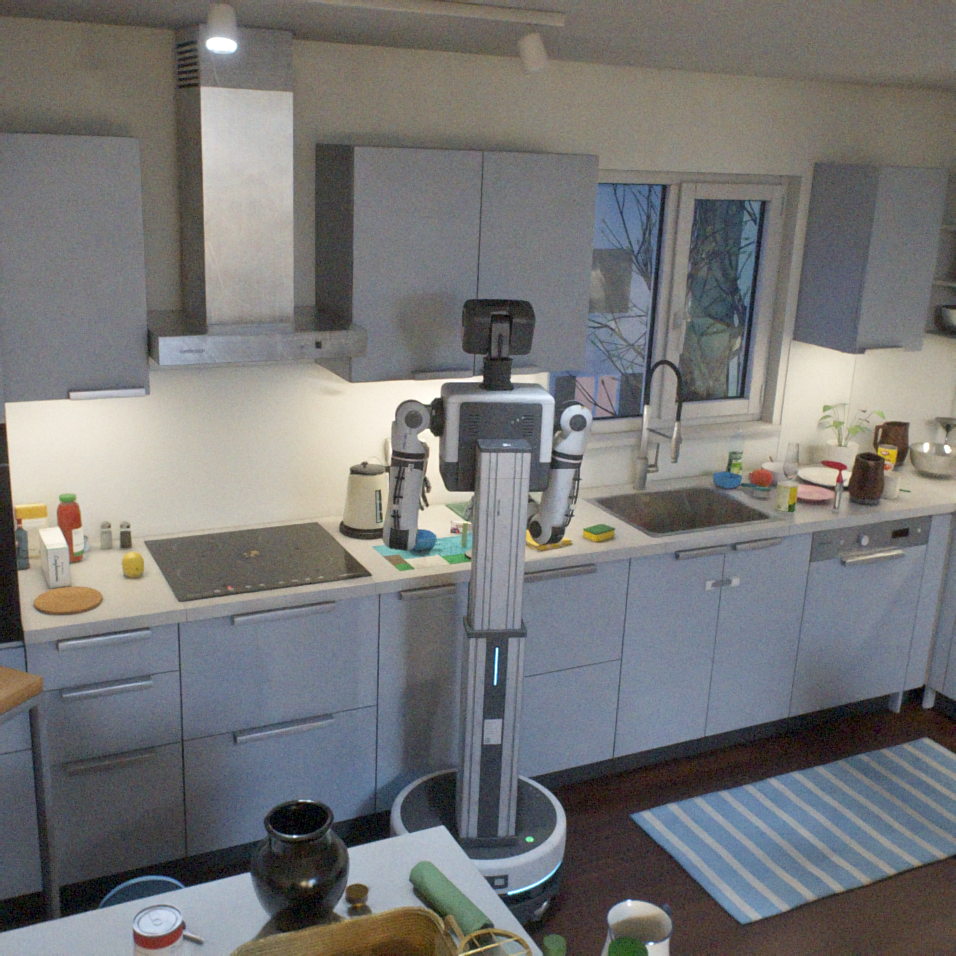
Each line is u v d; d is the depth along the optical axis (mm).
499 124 3810
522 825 3311
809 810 3908
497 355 2996
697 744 4245
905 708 4678
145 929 1705
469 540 3736
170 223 3429
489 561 2973
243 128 3139
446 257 3476
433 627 3504
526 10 2412
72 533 3368
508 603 3015
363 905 1939
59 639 2981
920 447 4829
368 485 3679
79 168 2951
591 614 3766
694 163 4192
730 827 3790
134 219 3046
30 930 1845
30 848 3121
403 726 3557
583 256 3688
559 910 3352
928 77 3890
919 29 2485
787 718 4424
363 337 3282
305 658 3336
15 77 3140
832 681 4383
